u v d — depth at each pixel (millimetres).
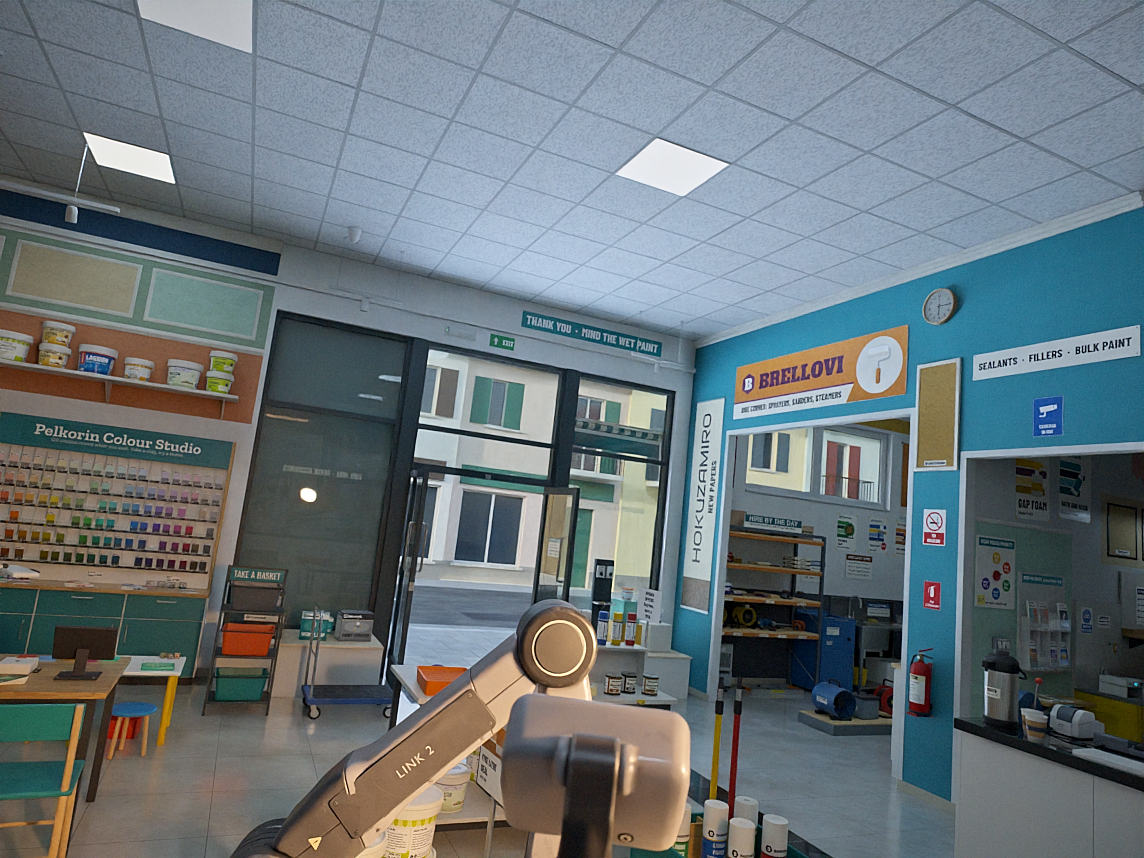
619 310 8361
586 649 728
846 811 4990
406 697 6725
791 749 6392
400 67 4197
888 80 3845
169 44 4217
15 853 3285
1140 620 6210
